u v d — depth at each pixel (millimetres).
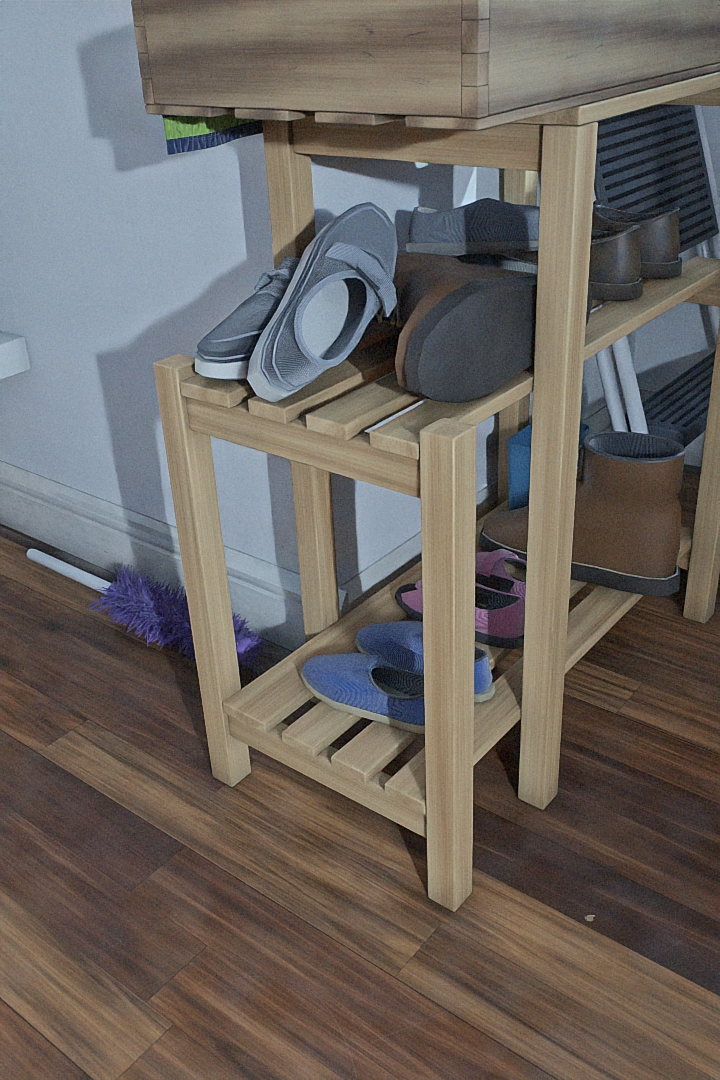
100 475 1548
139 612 1432
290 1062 864
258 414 884
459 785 925
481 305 819
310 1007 909
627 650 1359
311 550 1176
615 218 1205
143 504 1508
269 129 971
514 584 1211
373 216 918
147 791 1163
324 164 1086
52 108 1285
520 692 1095
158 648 1413
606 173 1362
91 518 1584
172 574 1501
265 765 1192
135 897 1028
